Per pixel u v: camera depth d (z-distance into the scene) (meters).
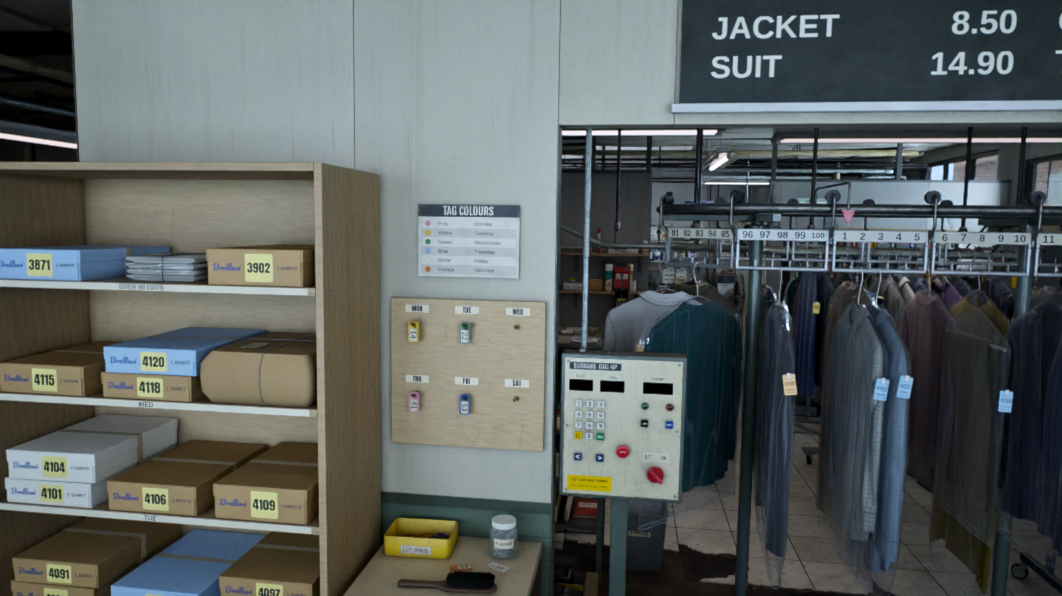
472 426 2.111
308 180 2.098
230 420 2.208
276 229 2.127
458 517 2.163
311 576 1.850
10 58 3.907
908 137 5.171
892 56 1.849
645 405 2.048
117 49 2.176
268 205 2.123
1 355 1.927
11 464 1.898
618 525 2.121
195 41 2.138
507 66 2.014
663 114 1.966
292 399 1.770
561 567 3.516
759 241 2.662
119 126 2.199
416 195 2.087
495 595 1.819
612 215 6.288
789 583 3.719
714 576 3.792
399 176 2.089
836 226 6.802
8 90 5.293
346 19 2.067
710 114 1.948
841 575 3.813
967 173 3.937
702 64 1.918
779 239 2.336
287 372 1.759
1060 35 1.790
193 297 2.186
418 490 2.173
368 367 2.041
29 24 3.513
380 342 2.146
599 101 1.987
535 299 2.066
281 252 1.736
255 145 2.142
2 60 3.858
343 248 1.838
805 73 1.883
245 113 2.137
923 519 4.566
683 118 1.960
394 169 2.089
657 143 8.128
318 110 2.104
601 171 6.263
